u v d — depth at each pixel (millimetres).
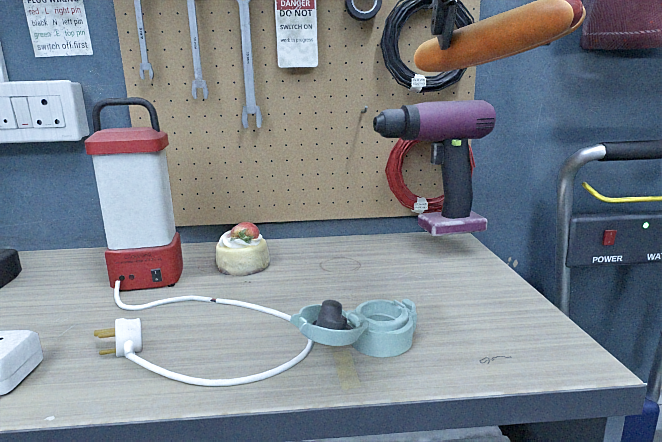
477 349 460
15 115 675
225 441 384
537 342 469
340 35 700
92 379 428
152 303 563
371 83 724
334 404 387
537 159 797
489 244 837
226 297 585
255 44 694
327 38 699
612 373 418
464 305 549
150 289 613
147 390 410
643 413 848
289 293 592
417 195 783
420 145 758
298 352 462
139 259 597
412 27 704
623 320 906
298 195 767
